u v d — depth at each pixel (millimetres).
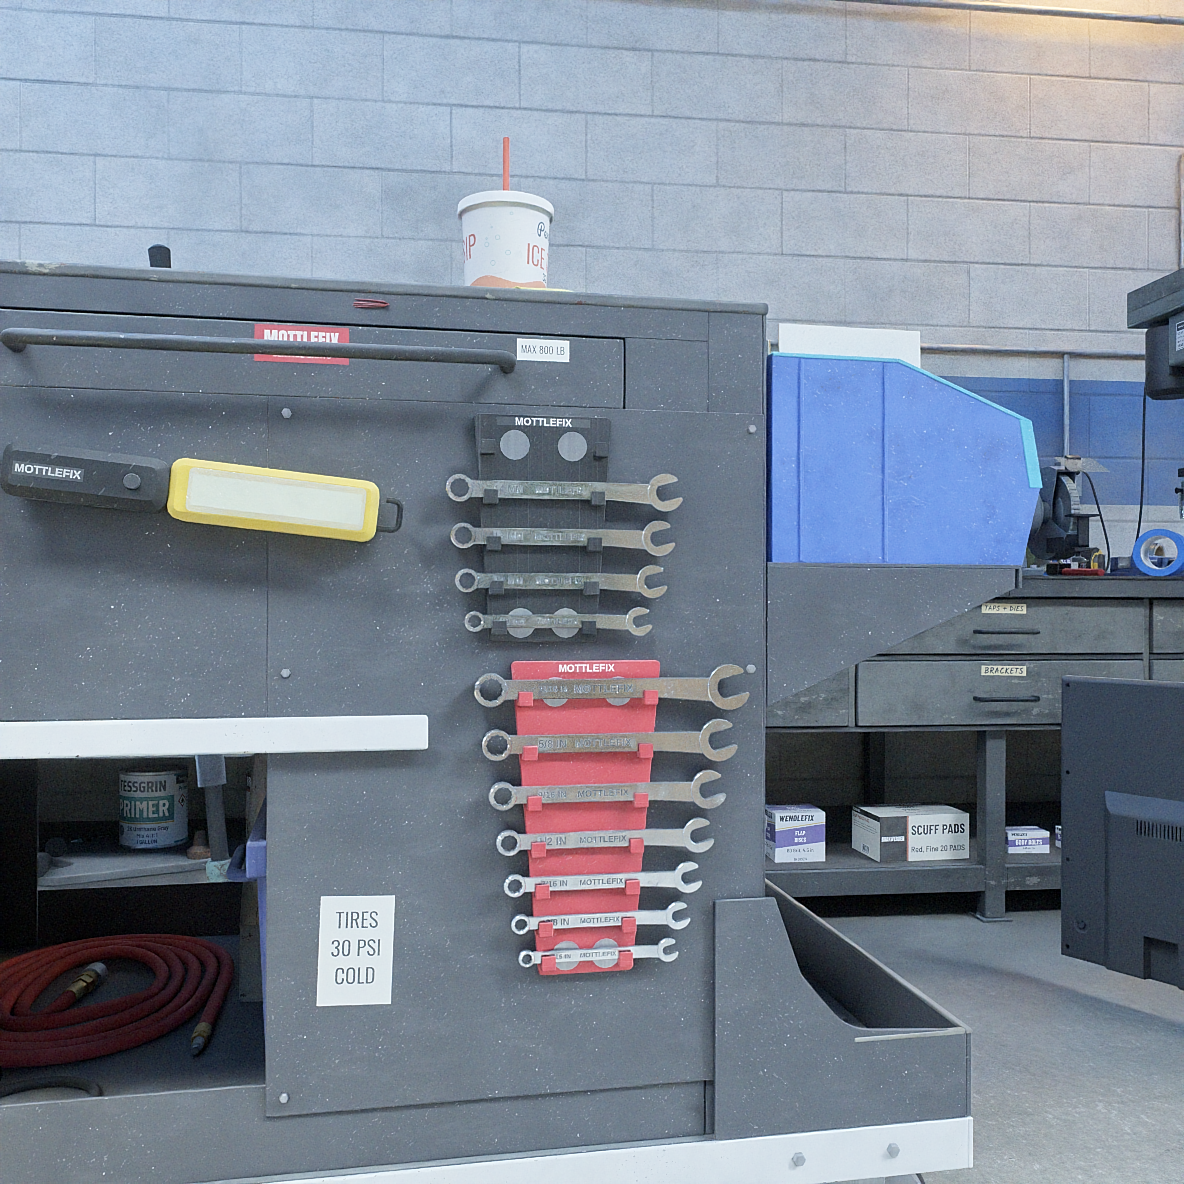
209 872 2090
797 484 1001
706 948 971
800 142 3417
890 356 1041
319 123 3239
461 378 929
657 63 3363
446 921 927
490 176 3300
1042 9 3454
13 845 1494
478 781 932
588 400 950
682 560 967
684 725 967
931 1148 1002
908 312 3459
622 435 957
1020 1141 1549
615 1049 955
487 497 917
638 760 952
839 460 1009
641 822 953
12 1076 1089
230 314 897
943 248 3474
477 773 932
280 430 901
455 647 929
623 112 3350
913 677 2551
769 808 2705
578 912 942
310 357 905
